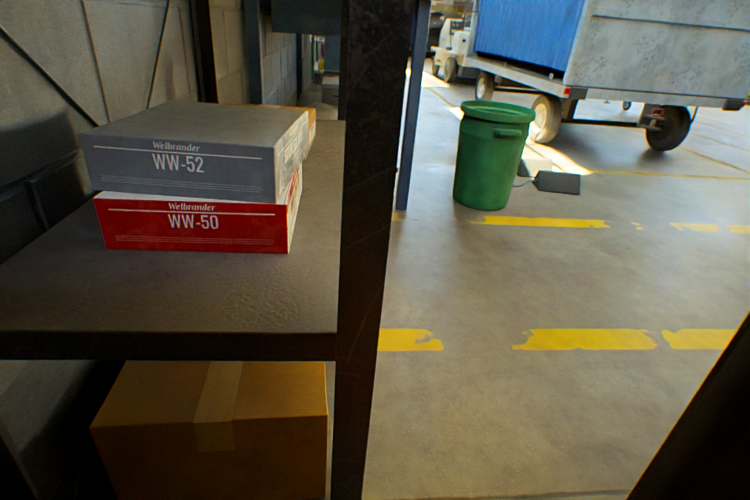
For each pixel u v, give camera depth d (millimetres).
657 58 2741
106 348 360
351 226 313
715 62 2782
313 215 587
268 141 443
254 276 441
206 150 428
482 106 2075
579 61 2714
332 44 4328
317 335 370
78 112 564
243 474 585
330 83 3040
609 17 2596
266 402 557
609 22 2610
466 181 1988
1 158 435
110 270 431
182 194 452
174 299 397
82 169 579
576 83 2783
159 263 450
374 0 241
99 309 375
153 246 469
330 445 722
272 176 441
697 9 2611
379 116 275
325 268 466
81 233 495
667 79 2814
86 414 604
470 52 4893
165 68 848
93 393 610
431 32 11243
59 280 409
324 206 617
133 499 584
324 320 386
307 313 393
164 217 453
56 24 514
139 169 440
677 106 3288
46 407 517
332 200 640
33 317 359
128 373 582
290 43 3136
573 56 2680
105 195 444
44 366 511
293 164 532
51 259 441
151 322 365
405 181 1879
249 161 433
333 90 3043
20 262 432
